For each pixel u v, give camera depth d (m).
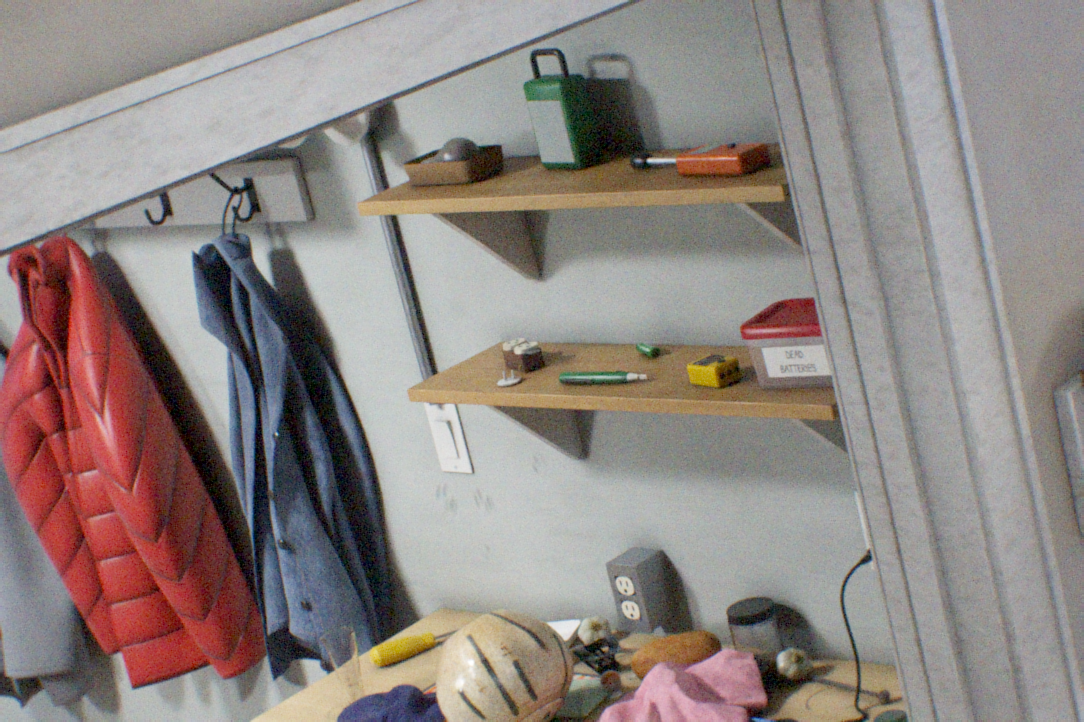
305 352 4.108
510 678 3.435
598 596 3.865
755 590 3.626
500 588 4.020
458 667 3.462
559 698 3.494
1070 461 2.261
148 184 1.555
